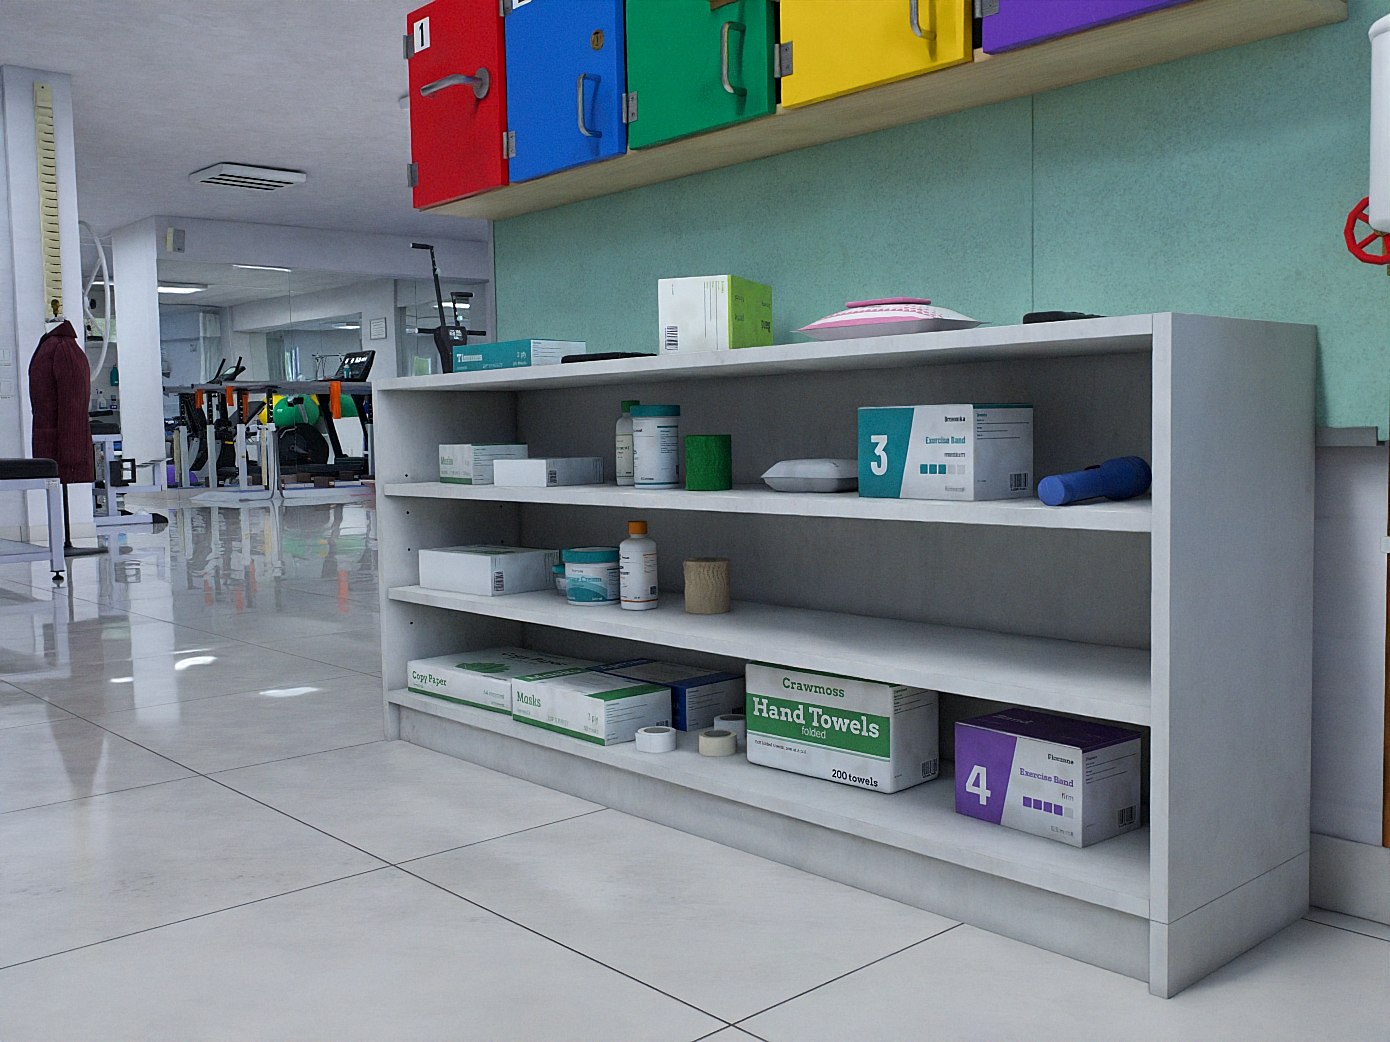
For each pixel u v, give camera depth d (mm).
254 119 8070
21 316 6884
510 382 1982
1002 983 1227
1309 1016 1147
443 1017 1179
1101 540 1520
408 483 2235
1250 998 1185
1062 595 1563
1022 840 1371
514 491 1927
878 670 1425
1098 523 1215
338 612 3904
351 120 8145
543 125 1997
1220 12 1270
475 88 2116
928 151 1694
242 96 7521
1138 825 1401
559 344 2073
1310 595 1356
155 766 2106
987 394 1625
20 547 4999
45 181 6920
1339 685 1378
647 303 2130
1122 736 1381
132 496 12230
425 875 1560
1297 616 1337
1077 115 1532
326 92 7471
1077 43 1365
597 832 1714
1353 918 1369
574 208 2260
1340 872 1379
